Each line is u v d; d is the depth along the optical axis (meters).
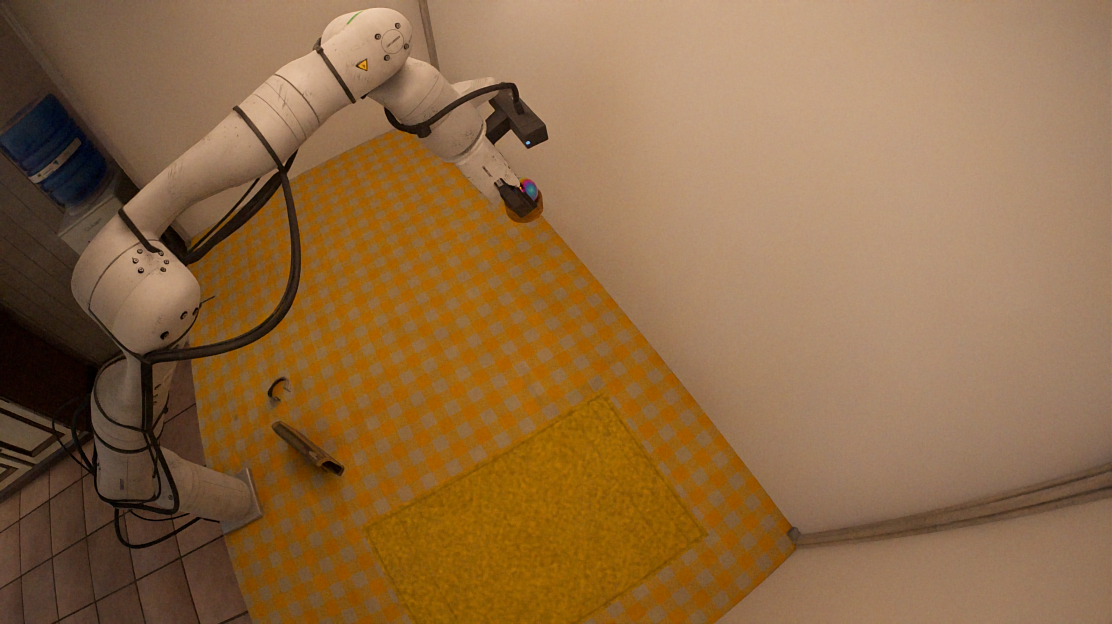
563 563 0.645
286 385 0.815
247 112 0.275
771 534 0.654
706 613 0.589
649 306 0.789
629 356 0.849
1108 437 0.156
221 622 1.104
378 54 0.321
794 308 0.459
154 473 0.440
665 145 0.527
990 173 0.197
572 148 0.746
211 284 0.963
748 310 0.540
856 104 0.273
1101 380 0.158
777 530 0.656
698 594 0.609
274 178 0.326
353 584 0.615
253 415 0.776
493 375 0.832
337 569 0.627
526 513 0.691
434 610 0.597
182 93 0.764
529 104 0.799
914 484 0.367
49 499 1.238
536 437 0.763
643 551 0.651
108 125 0.674
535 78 0.723
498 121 0.505
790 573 0.557
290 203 0.330
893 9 0.201
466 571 0.636
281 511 0.675
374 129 1.228
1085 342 0.165
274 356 0.851
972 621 0.187
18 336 1.148
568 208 0.892
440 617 0.591
